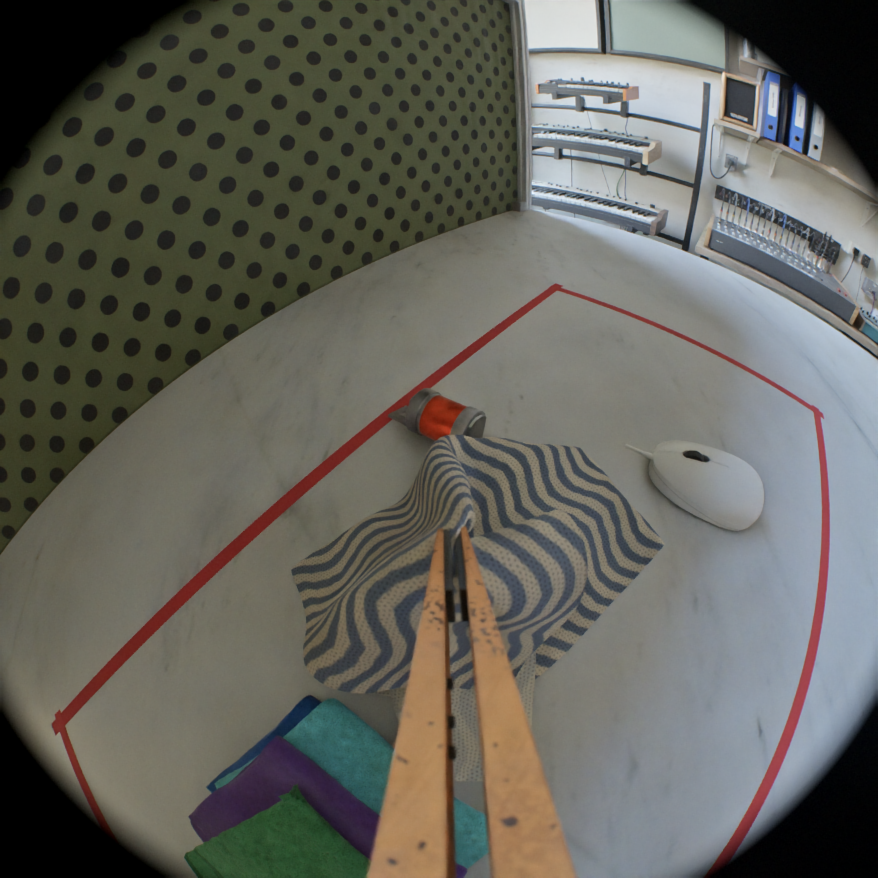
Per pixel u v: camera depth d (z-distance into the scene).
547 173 1.659
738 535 0.216
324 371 0.391
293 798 0.114
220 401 0.378
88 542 0.255
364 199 0.521
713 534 0.222
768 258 0.758
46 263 0.202
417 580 0.126
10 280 0.168
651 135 1.117
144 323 0.354
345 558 0.222
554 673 0.180
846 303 0.591
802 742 0.094
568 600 0.139
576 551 0.138
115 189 0.229
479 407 0.332
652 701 0.156
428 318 0.447
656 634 0.184
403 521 0.224
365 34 0.304
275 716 0.169
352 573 0.207
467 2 0.338
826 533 0.193
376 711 0.173
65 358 0.275
